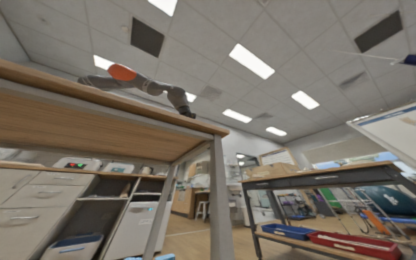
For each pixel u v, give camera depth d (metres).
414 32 2.024
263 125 4.636
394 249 0.622
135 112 0.369
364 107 3.737
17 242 0.821
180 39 2.088
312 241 0.822
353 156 3.919
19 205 0.923
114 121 0.412
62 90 0.292
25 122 0.413
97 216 1.403
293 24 1.918
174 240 1.448
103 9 1.748
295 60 2.426
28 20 1.850
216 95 3.233
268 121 4.391
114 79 0.738
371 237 0.836
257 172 1.513
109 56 2.330
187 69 2.579
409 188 0.600
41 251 0.965
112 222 1.428
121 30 1.969
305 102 3.507
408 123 0.811
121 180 1.759
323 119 4.298
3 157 1.305
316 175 0.923
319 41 2.131
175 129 0.400
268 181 1.213
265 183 1.195
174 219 2.822
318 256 1.034
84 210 1.386
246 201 1.314
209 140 0.474
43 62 2.422
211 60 2.410
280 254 1.075
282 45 2.184
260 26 1.937
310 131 5.094
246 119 4.255
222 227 0.256
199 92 3.144
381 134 0.880
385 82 2.916
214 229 0.259
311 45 2.187
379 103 3.580
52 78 0.275
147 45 2.166
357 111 3.910
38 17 1.816
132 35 2.096
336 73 2.692
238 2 1.696
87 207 1.414
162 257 0.719
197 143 0.586
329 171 0.860
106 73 2.648
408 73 2.705
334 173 0.846
